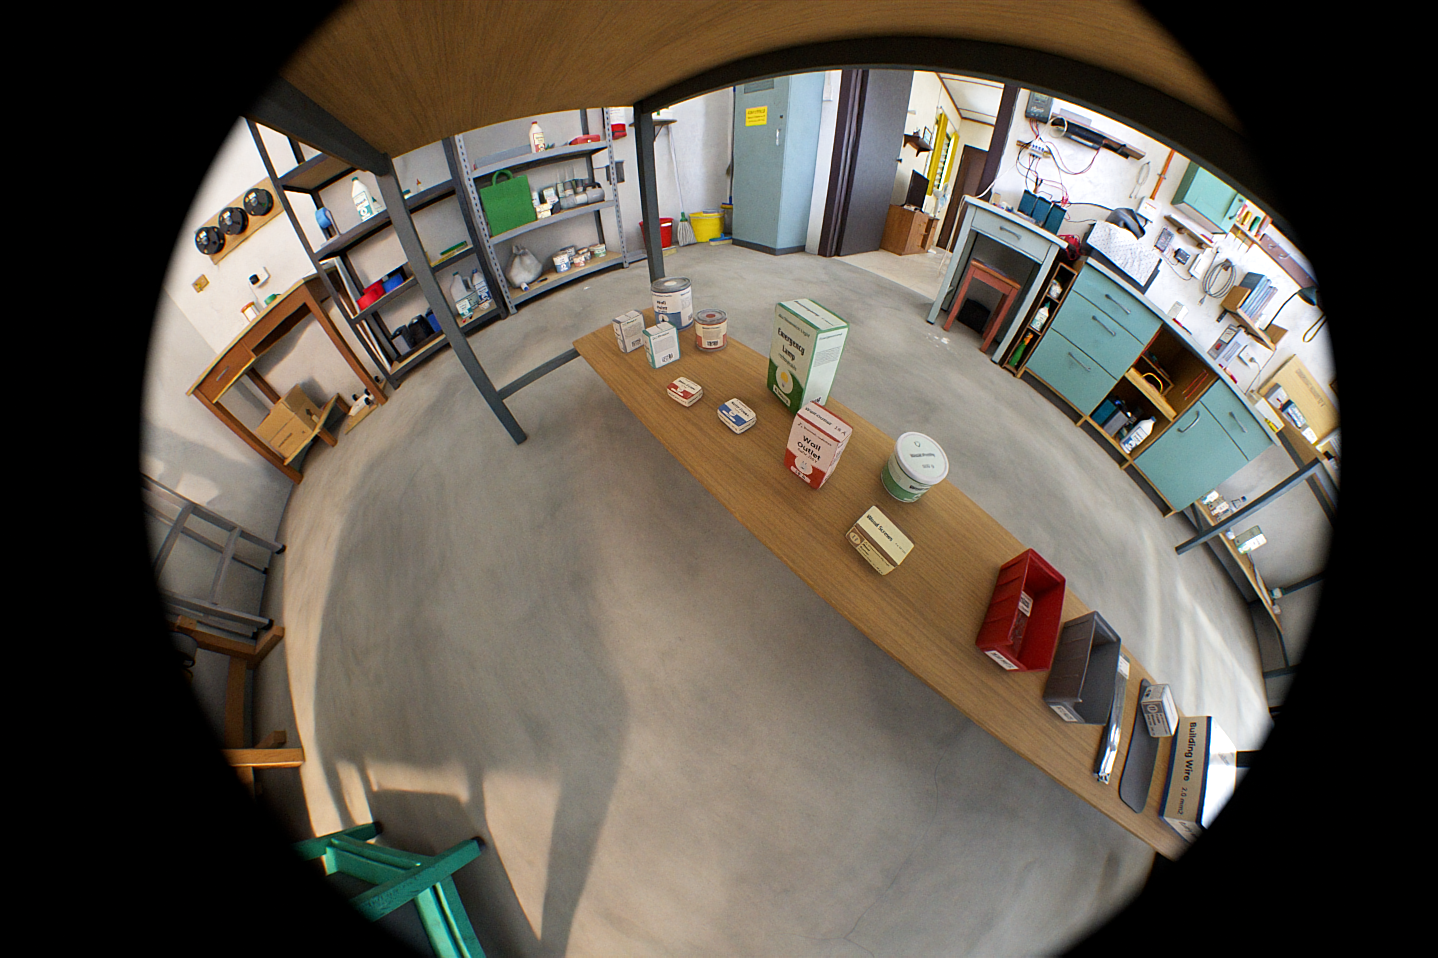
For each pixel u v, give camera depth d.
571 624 0.460
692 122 1.475
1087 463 0.745
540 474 0.680
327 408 0.674
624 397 0.574
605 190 1.535
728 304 1.302
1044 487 0.674
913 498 0.420
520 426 0.788
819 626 0.484
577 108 0.316
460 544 0.527
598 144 1.014
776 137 1.222
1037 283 0.771
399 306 0.950
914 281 1.892
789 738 0.348
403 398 0.913
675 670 0.427
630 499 0.650
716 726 0.363
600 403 0.853
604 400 0.861
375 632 0.308
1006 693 0.218
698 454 0.487
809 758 0.320
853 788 0.271
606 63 0.170
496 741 0.268
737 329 1.142
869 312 1.345
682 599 0.516
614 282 1.564
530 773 0.245
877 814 0.226
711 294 1.383
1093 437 0.844
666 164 1.664
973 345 1.258
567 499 0.640
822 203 1.716
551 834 0.167
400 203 0.190
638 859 0.168
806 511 0.425
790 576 0.550
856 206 1.766
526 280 1.430
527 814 0.182
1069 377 0.840
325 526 0.425
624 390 0.588
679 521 0.622
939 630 0.300
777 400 0.576
